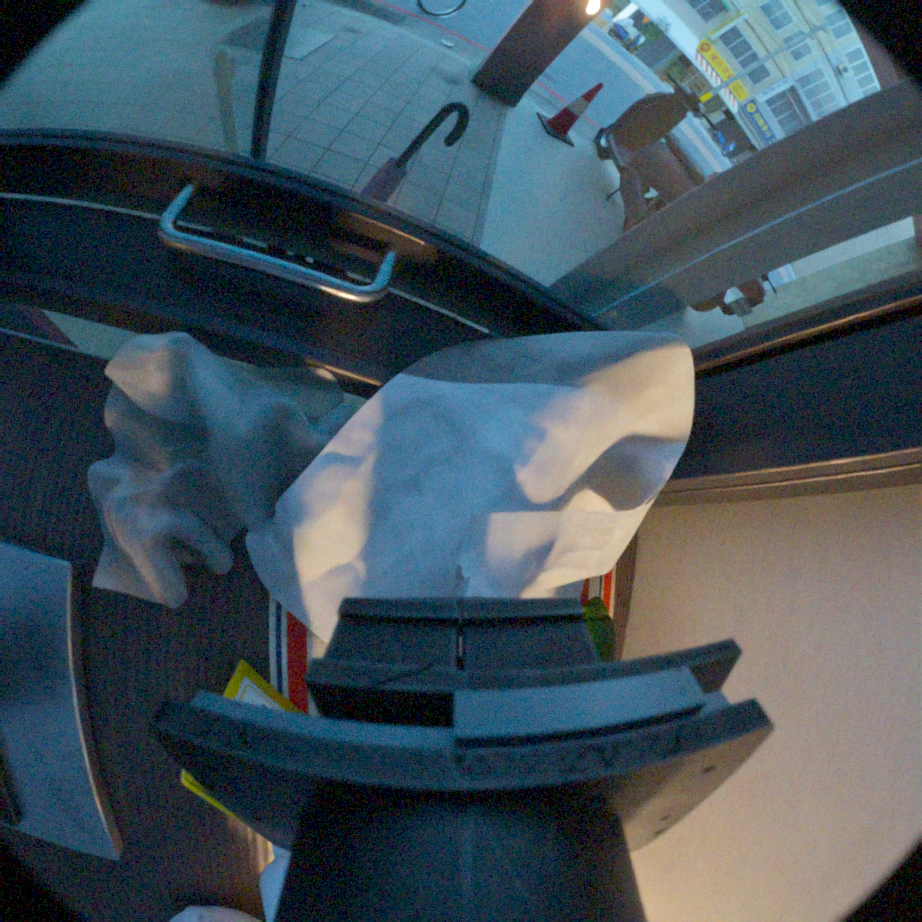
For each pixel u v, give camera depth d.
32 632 0.091
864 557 0.153
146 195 0.120
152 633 0.142
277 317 0.156
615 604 0.319
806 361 0.156
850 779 0.094
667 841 0.187
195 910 0.070
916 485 0.123
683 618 0.281
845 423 0.130
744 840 0.133
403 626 0.066
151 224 0.122
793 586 0.200
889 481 0.134
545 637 0.062
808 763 0.129
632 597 0.340
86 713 0.104
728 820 0.156
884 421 0.108
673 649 0.279
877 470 0.128
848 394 0.129
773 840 0.114
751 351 0.190
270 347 0.153
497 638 0.063
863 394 0.121
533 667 0.055
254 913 0.109
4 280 0.075
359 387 0.186
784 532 0.219
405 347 0.188
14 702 0.071
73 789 0.075
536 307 0.208
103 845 0.069
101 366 0.142
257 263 0.134
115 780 0.102
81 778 0.082
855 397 0.125
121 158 0.091
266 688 0.162
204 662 0.154
